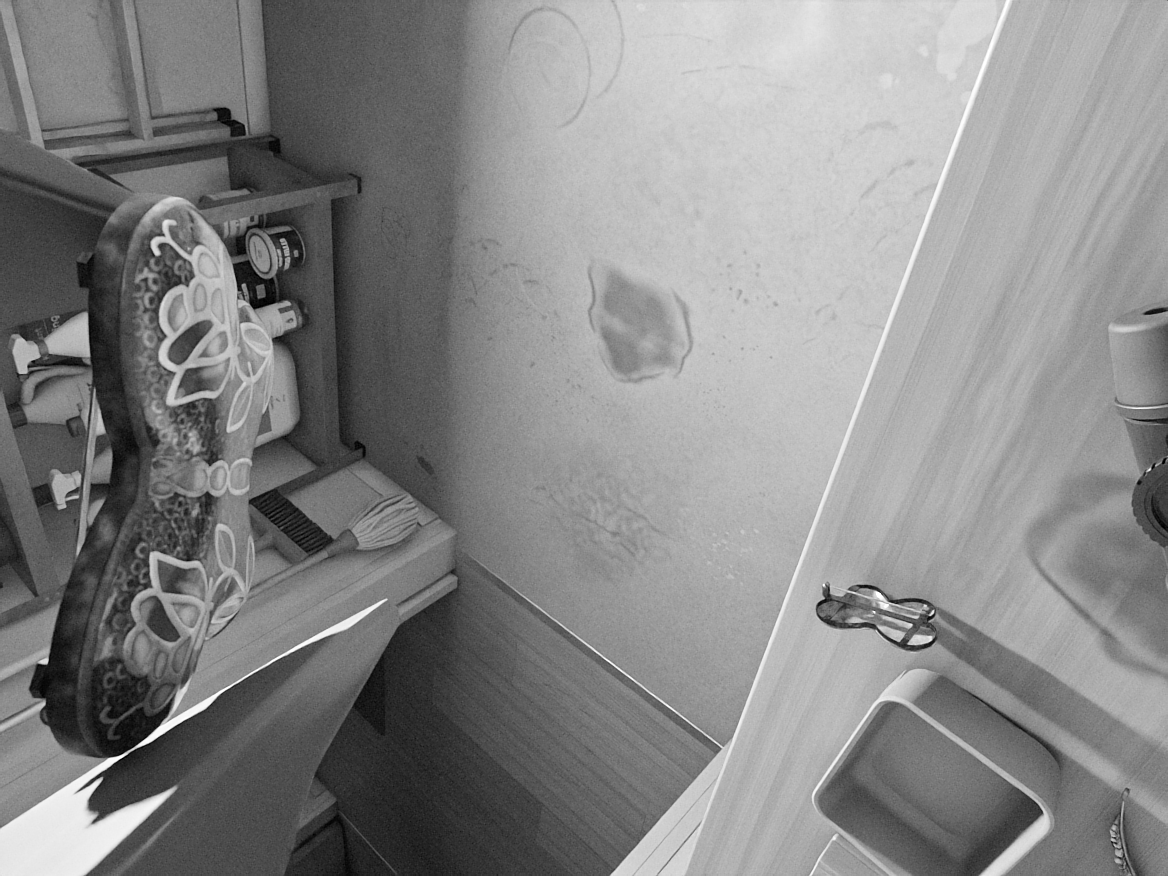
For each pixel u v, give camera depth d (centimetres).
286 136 210.1
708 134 132.7
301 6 188.0
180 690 7.7
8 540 176.7
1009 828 35.8
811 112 120.6
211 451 7.8
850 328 128.6
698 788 168.9
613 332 161.0
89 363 185.5
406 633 263.8
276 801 6.1
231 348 7.9
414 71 171.5
